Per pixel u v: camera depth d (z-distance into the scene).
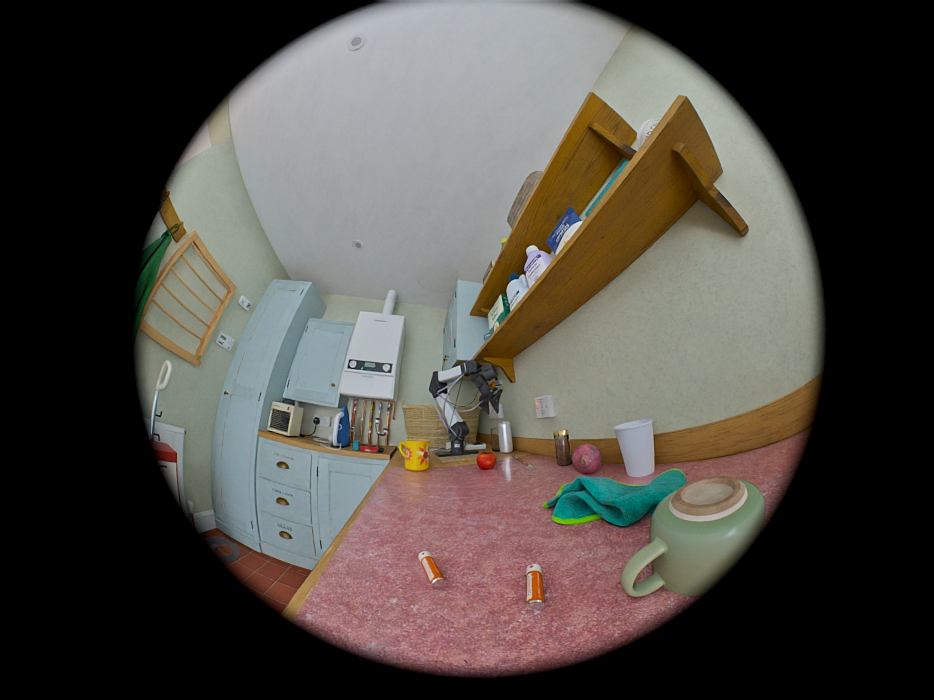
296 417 0.787
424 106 0.457
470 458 0.641
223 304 0.516
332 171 0.630
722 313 0.167
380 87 0.323
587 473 0.314
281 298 0.994
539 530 0.151
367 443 1.096
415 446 0.492
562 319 0.622
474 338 1.108
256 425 0.565
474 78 0.354
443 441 0.978
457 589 0.065
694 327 0.224
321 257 1.147
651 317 0.323
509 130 0.589
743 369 0.120
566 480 0.305
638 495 0.118
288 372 0.937
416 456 0.477
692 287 0.227
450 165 0.751
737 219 0.096
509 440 0.755
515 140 0.635
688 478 0.124
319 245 1.046
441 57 0.246
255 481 0.403
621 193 0.220
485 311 1.080
